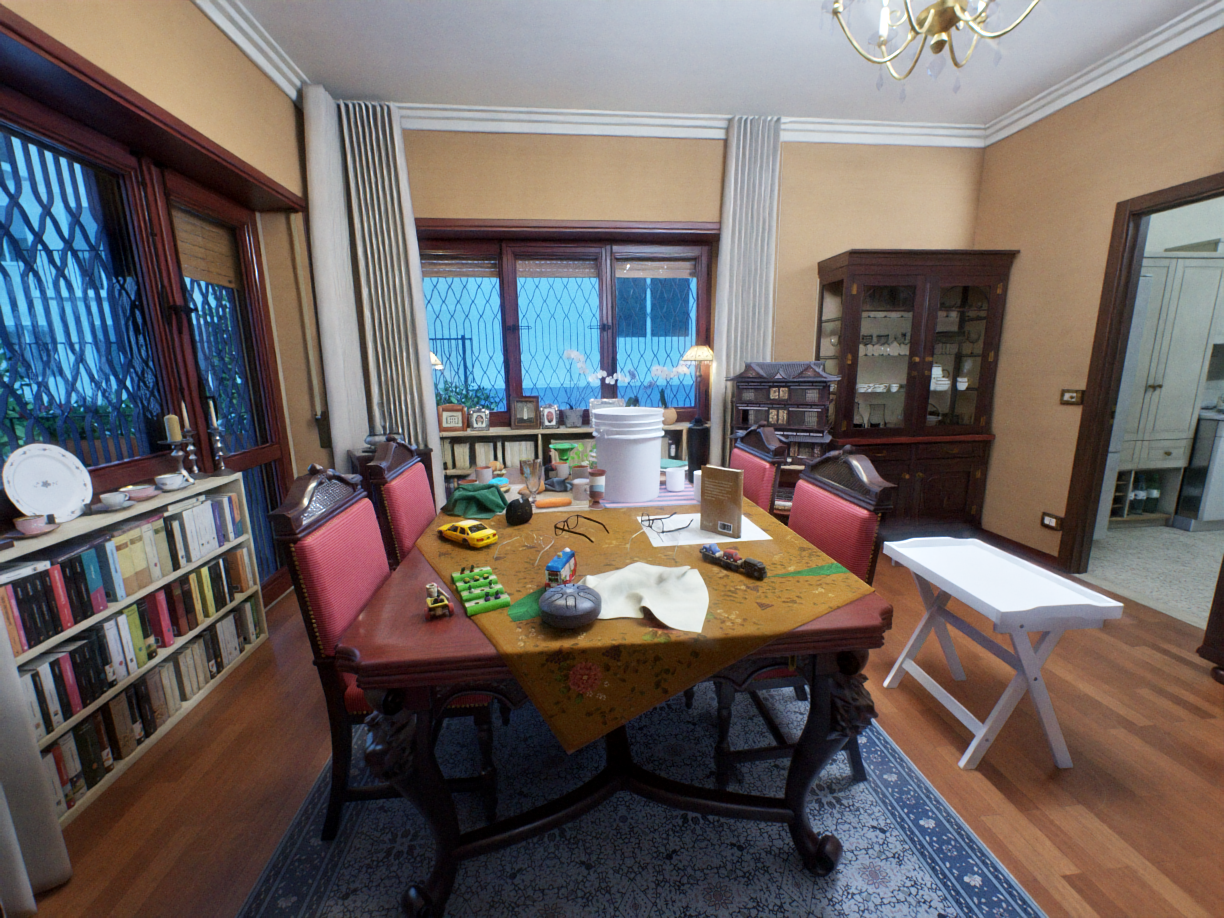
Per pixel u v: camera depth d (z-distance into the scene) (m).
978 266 3.368
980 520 3.774
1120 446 3.454
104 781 1.624
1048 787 1.577
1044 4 2.302
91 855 1.407
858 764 1.588
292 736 1.850
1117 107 2.759
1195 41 2.417
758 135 3.276
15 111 1.581
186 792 1.612
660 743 1.780
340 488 1.541
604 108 3.174
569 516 1.873
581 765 1.688
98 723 1.625
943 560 1.893
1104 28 2.478
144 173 2.072
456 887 1.299
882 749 1.735
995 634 2.453
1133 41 2.581
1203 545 3.550
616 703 1.038
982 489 3.670
